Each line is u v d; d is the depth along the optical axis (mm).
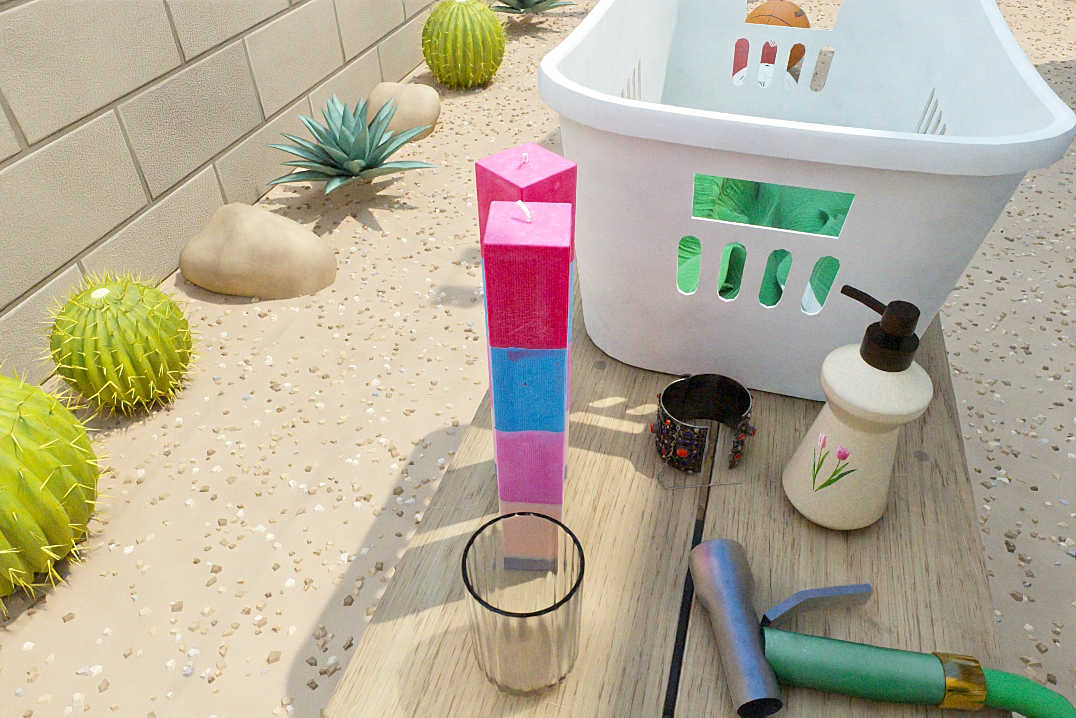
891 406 449
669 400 589
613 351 664
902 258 510
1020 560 1021
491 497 556
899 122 857
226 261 1439
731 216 750
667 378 655
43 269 1257
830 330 571
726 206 775
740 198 786
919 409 452
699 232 542
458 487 563
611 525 536
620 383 651
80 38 1242
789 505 548
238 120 1671
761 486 562
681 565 510
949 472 572
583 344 691
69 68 1233
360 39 2109
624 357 659
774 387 630
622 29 745
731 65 911
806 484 519
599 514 543
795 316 571
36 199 1219
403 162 1743
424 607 487
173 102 1472
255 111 1722
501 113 2185
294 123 1879
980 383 1295
